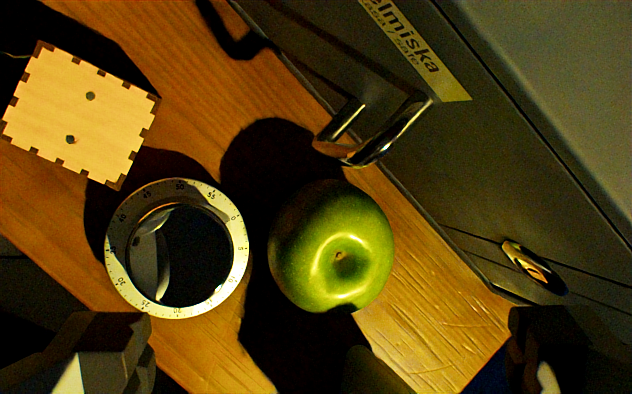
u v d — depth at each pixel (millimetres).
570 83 190
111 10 350
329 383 409
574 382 111
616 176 199
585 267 265
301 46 324
